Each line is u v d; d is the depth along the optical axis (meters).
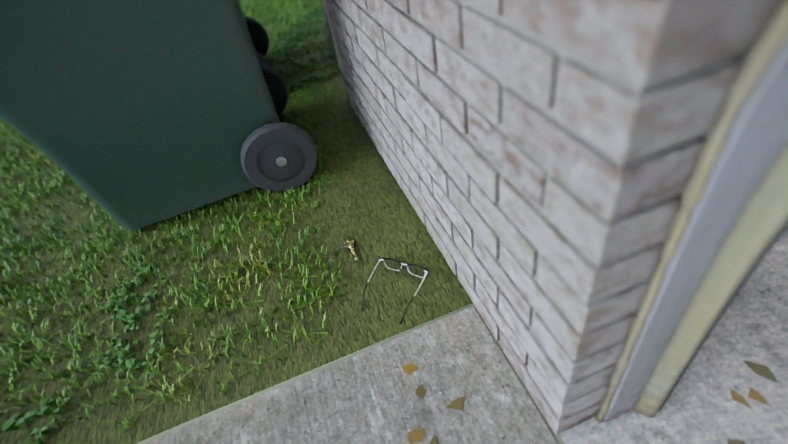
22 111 1.085
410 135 0.996
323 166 1.547
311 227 1.308
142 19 1.043
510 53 0.455
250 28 2.316
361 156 1.553
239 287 1.157
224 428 0.889
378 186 1.403
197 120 1.246
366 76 1.264
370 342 0.975
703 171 0.381
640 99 0.313
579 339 0.542
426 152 0.909
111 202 1.309
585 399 0.695
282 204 1.403
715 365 0.816
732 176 0.390
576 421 0.754
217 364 1.006
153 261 1.317
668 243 0.449
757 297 0.902
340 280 1.128
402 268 1.121
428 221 1.141
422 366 0.911
